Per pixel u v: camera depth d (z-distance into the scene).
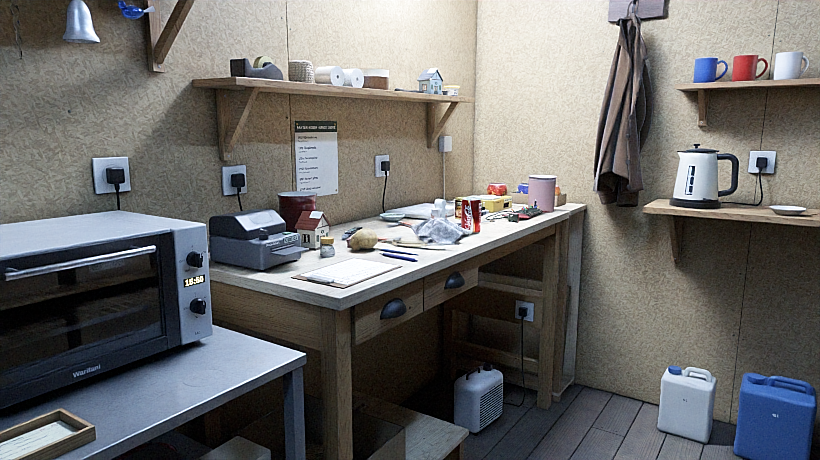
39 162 1.234
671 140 2.380
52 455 0.792
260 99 1.718
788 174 2.172
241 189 1.682
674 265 2.446
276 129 1.783
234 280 1.385
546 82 2.641
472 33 2.767
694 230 2.382
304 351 1.998
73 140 1.287
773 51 2.142
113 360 1.029
